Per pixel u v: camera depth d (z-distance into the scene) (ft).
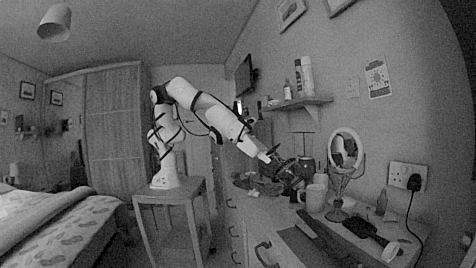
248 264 2.774
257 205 2.276
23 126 3.671
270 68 4.391
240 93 5.917
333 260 0.981
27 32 2.129
